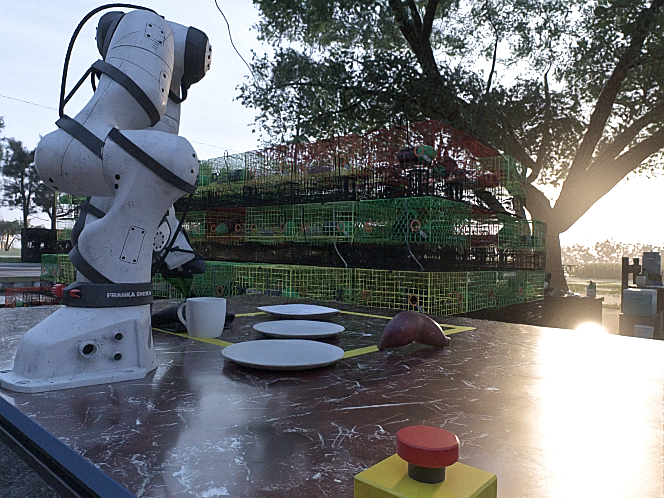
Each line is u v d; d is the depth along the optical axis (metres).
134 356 0.726
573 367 0.871
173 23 0.931
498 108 11.732
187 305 1.056
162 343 0.979
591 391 0.713
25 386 0.624
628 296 6.931
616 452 0.485
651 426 0.567
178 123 1.021
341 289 3.433
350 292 3.545
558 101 11.688
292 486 0.394
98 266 0.715
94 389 0.647
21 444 0.583
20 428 0.553
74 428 0.506
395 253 3.758
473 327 1.343
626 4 12.249
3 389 0.635
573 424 0.565
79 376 0.674
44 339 0.658
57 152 0.721
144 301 0.752
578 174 10.809
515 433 0.530
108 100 0.756
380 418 0.566
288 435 0.504
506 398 0.663
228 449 0.464
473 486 0.292
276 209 4.462
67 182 0.735
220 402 0.608
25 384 0.630
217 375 0.740
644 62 9.767
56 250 27.483
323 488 0.392
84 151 0.720
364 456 0.457
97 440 0.476
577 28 15.876
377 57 8.587
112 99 0.758
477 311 4.603
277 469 0.424
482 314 4.168
